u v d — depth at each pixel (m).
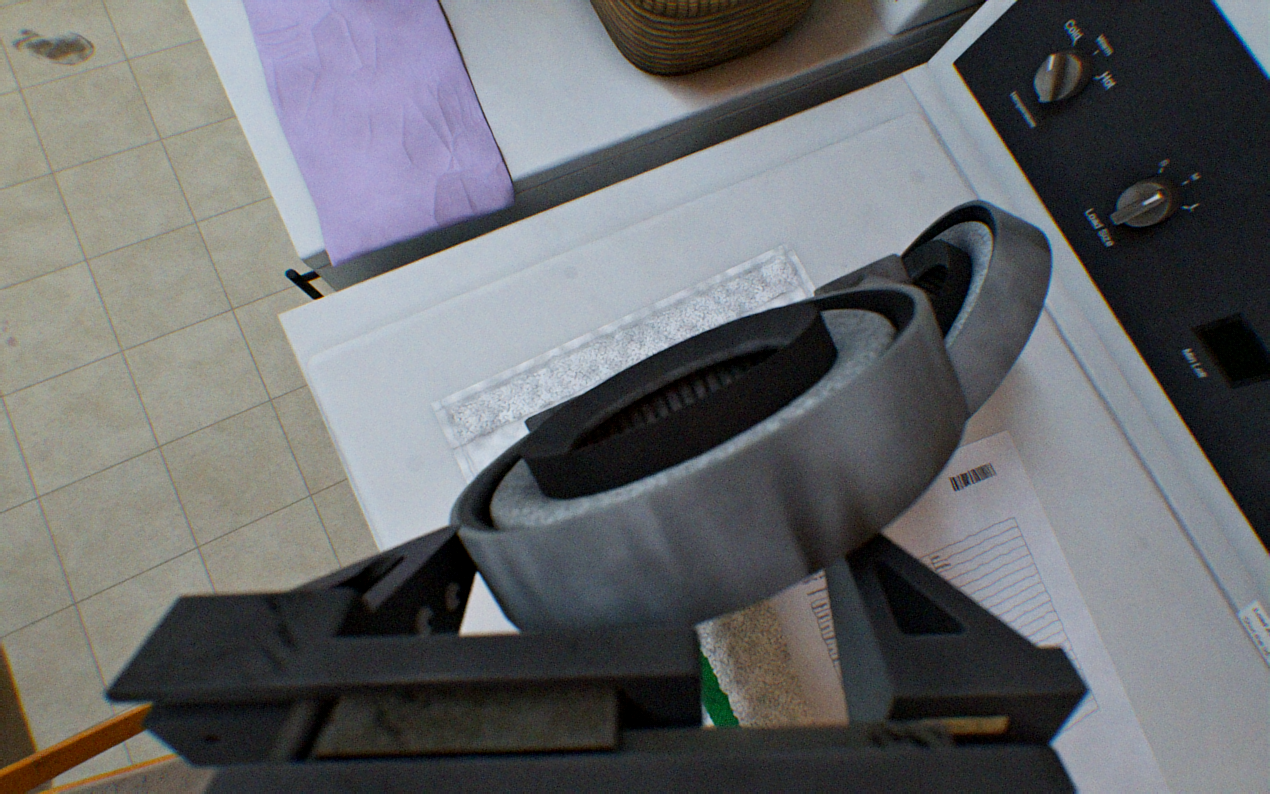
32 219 1.241
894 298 0.154
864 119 0.476
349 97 0.416
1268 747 0.382
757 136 0.459
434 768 0.070
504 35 0.446
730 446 0.112
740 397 0.124
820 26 0.490
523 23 0.451
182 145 1.319
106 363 1.201
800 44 0.483
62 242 1.240
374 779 0.070
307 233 0.393
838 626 0.130
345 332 0.382
